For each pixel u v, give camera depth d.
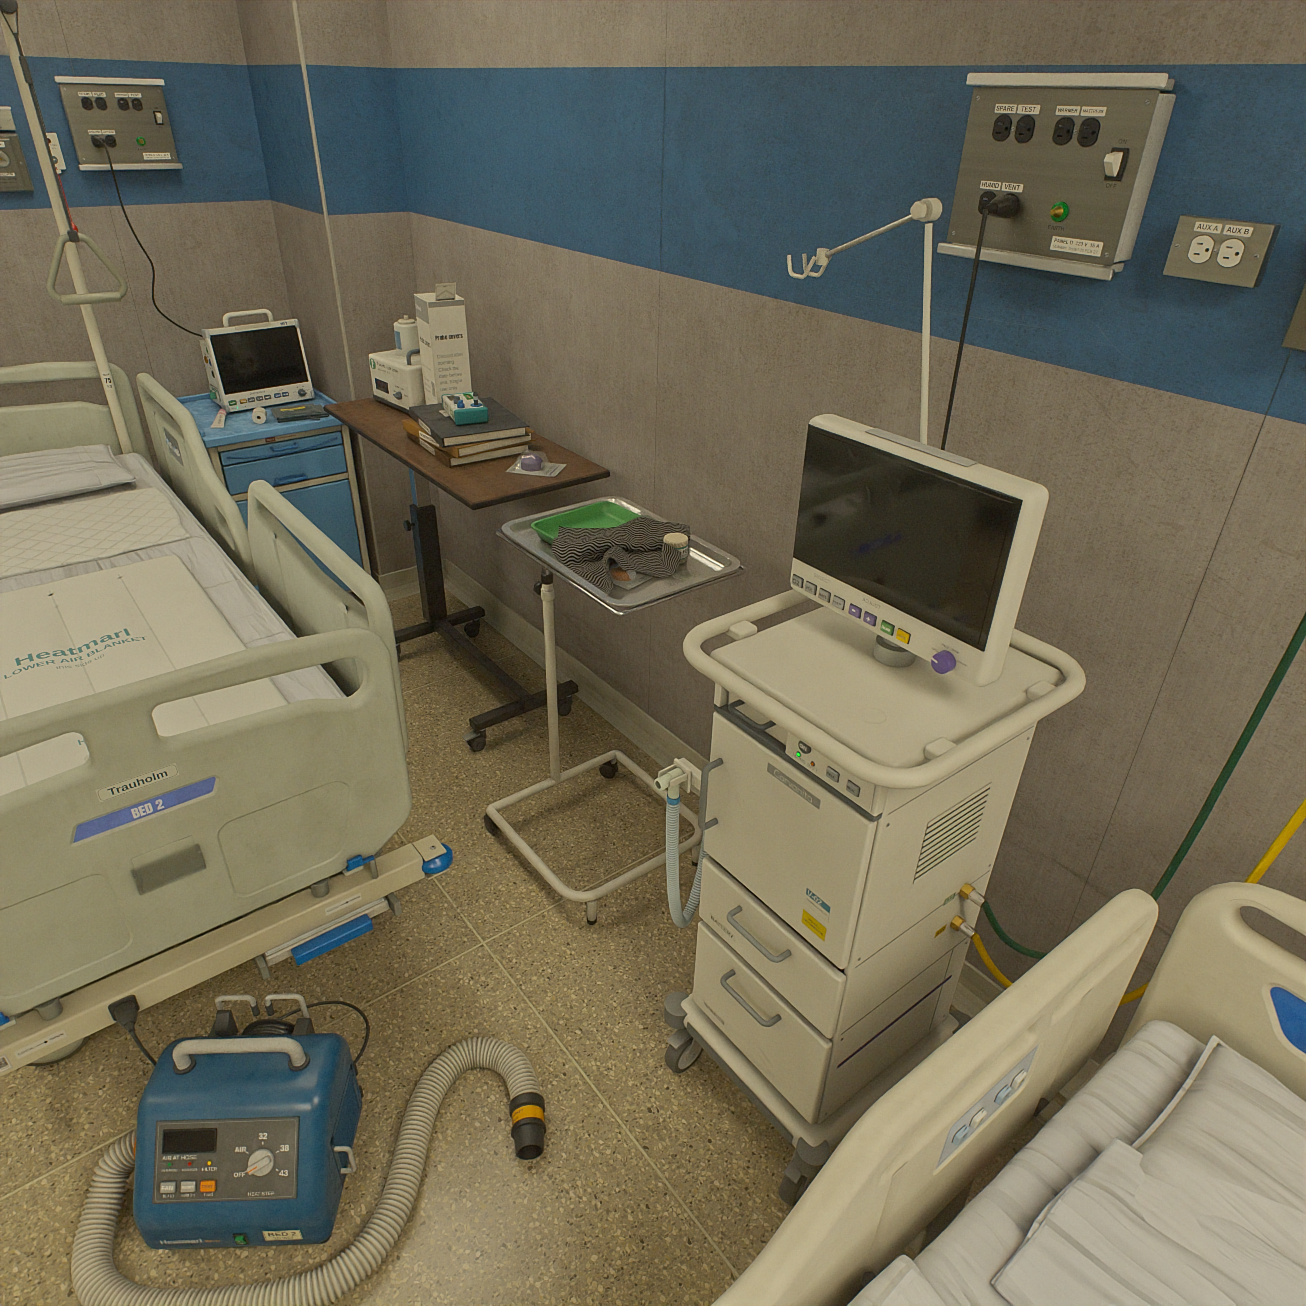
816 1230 0.891
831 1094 1.617
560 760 2.811
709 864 1.628
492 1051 1.890
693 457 2.288
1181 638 1.453
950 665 1.239
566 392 2.660
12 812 1.387
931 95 1.504
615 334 2.387
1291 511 1.276
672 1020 1.856
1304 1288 0.904
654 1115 1.840
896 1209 1.026
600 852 2.474
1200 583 1.404
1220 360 1.288
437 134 2.788
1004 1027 1.003
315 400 3.382
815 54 1.654
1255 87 1.161
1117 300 1.372
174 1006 2.029
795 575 1.448
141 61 2.900
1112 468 1.457
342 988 2.080
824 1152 1.612
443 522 3.682
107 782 1.458
